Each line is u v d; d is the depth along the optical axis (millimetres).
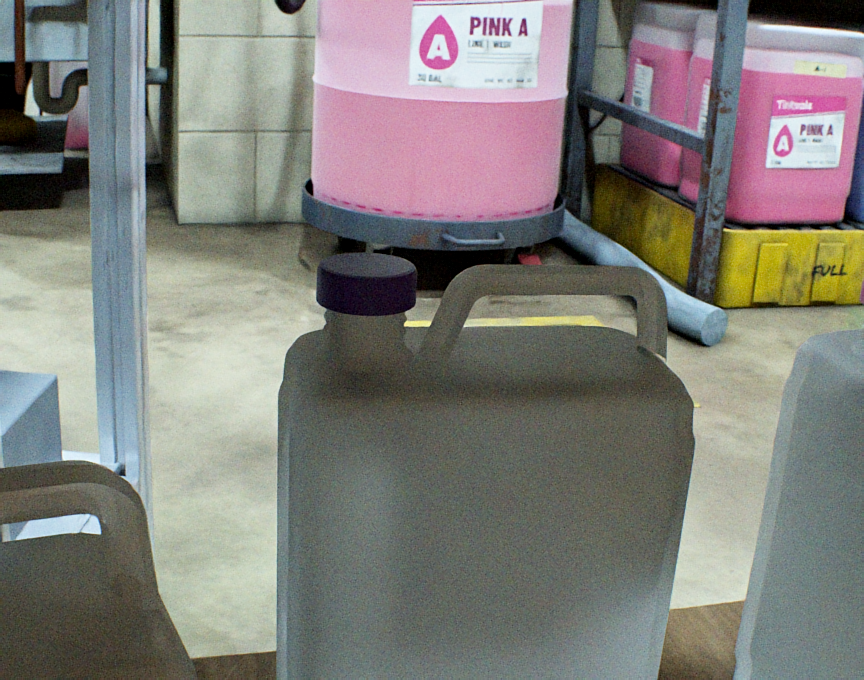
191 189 2553
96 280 1059
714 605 806
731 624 783
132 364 1084
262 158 2569
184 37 2438
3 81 2959
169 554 1260
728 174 2081
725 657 746
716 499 1453
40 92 2780
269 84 2518
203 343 1883
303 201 2248
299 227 2608
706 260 2129
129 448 1113
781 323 2145
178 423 1586
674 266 2352
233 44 2469
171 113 2732
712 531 1373
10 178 2958
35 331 1894
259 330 1955
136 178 1037
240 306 2068
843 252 2225
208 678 699
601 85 2707
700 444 1610
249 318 2010
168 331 1928
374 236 2099
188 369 1774
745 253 2176
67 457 1127
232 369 1783
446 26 1969
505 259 2269
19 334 1877
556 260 2463
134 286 1060
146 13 2497
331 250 2442
